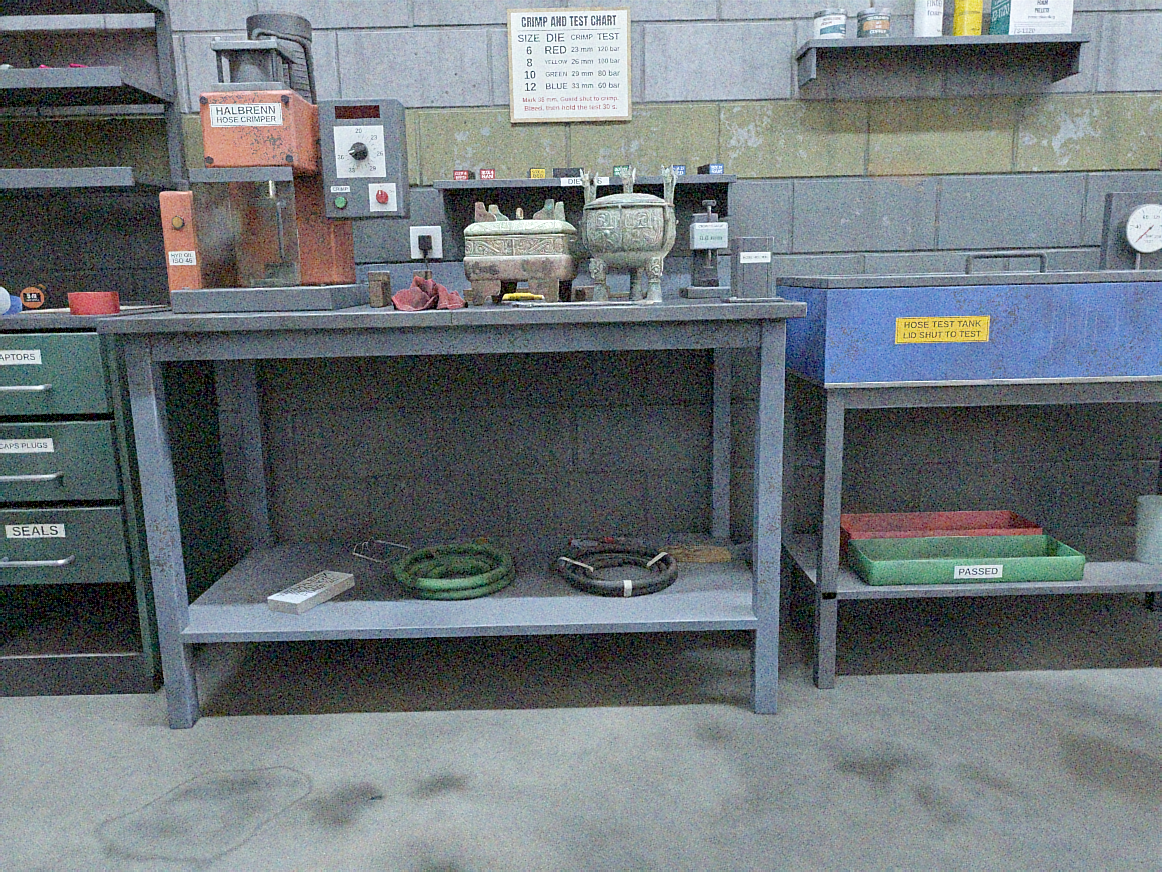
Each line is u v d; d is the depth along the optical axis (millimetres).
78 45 2264
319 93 2291
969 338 1865
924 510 2519
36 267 2369
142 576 1993
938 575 2002
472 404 2450
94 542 1957
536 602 1996
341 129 1945
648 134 2317
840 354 1869
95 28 2257
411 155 2322
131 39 2262
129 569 1977
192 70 2277
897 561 1995
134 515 1965
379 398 2444
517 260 1863
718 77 2292
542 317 1710
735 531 2527
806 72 2208
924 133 2323
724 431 2388
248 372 2346
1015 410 2466
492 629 1874
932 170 2341
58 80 1985
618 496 2504
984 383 1884
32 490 1933
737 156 2330
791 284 2134
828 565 1969
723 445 2395
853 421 2471
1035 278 1842
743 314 1712
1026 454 2490
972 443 2483
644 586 2008
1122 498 2518
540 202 2347
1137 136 2328
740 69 2289
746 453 2483
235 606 2013
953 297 1848
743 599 1985
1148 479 2507
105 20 2254
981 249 2384
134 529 1971
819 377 1915
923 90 2302
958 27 2191
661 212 1845
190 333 1760
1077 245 2382
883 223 2366
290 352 1769
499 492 2499
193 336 1761
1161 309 1857
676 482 2498
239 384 2352
